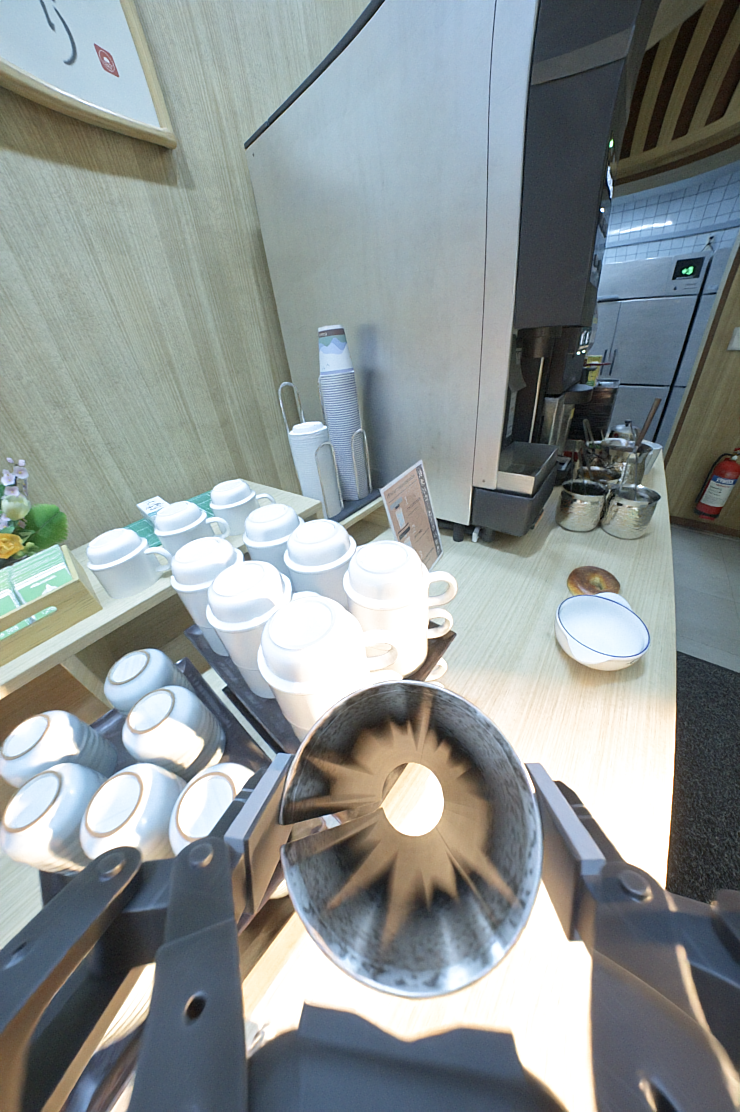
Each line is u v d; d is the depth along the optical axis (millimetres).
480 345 502
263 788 83
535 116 316
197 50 488
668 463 1964
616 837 273
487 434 575
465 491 669
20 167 393
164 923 52
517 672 451
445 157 388
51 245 446
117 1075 147
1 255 408
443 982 58
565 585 590
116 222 497
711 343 1525
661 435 2807
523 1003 197
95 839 184
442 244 456
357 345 657
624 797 300
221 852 61
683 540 1924
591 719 376
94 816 196
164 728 253
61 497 573
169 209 548
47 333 482
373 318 600
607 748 344
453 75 333
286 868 75
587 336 790
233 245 662
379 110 400
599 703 392
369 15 350
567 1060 176
